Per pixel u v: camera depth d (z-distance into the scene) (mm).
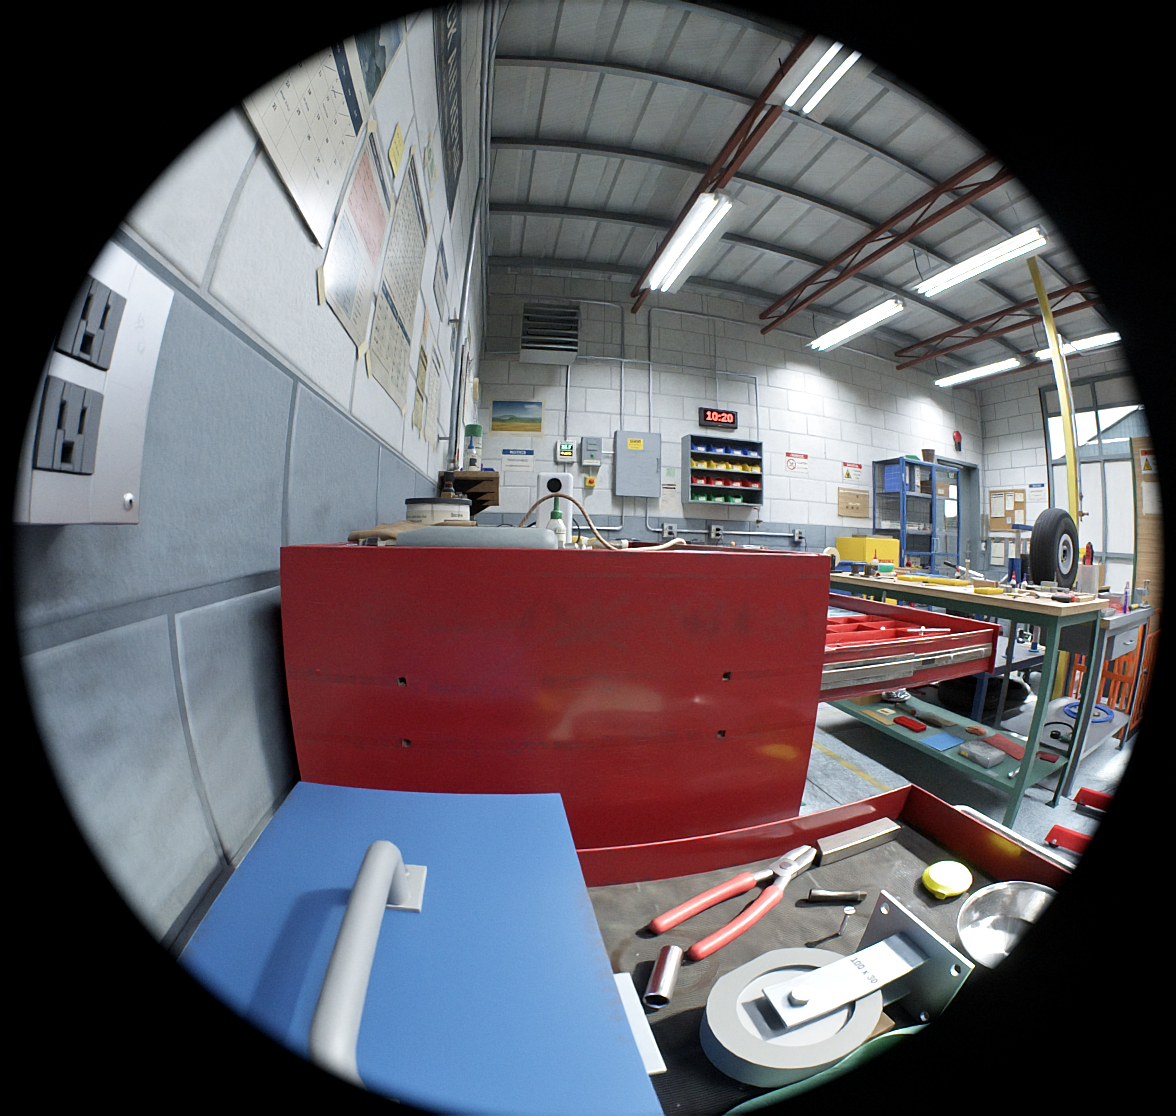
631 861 369
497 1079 87
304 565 356
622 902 341
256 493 366
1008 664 1790
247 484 347
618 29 1207
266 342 345
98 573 164
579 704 397
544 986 135
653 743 409
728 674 420
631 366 3968
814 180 2166
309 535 502
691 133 1945
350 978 92
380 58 346
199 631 271
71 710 131
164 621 228
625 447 3890
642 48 1323
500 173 2369
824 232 2744
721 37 1194
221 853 249
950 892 266
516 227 3060
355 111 354
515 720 389
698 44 1254
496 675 385
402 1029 103
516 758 391
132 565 196
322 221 383
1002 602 1358
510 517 3875
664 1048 184
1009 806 1177
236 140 189
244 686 335
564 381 3886
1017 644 2410
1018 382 3993
